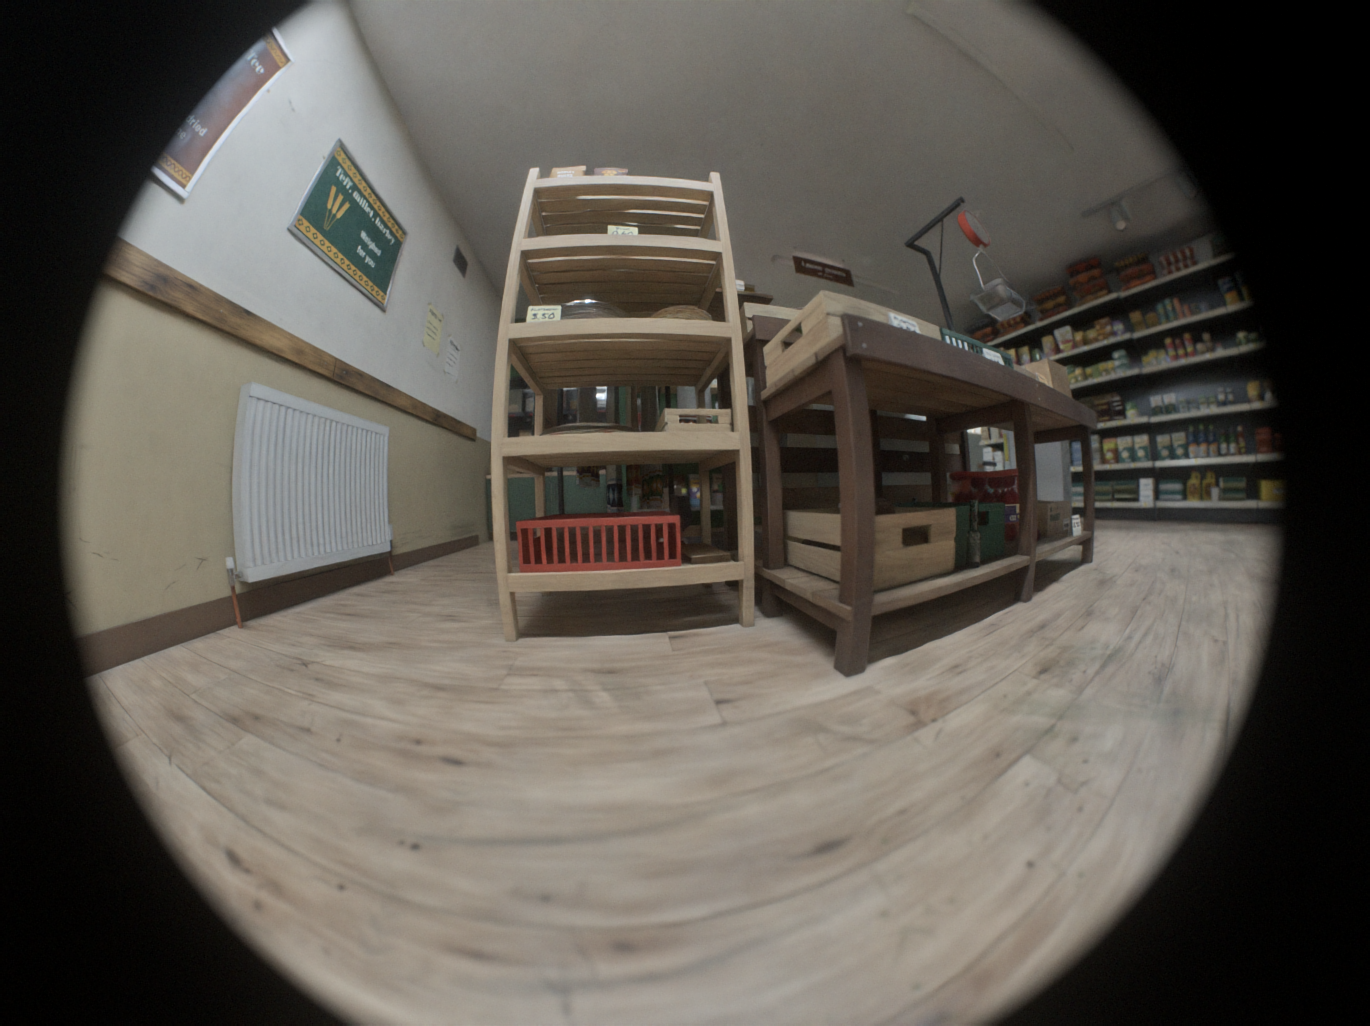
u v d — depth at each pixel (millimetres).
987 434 2820
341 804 170
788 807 255
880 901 120
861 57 596
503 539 715
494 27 437
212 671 235
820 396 609
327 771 204
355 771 226
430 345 1715
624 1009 59
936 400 749
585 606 1017
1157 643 190
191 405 307
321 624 624
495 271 2401
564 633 790
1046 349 1908
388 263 1121
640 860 202
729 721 430
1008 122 559
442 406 1964
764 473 864
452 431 2135
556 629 815
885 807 221
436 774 273
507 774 303
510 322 715
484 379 2687
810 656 608
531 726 410
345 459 977
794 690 494
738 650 674
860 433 503
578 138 1242
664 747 379
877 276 2533
